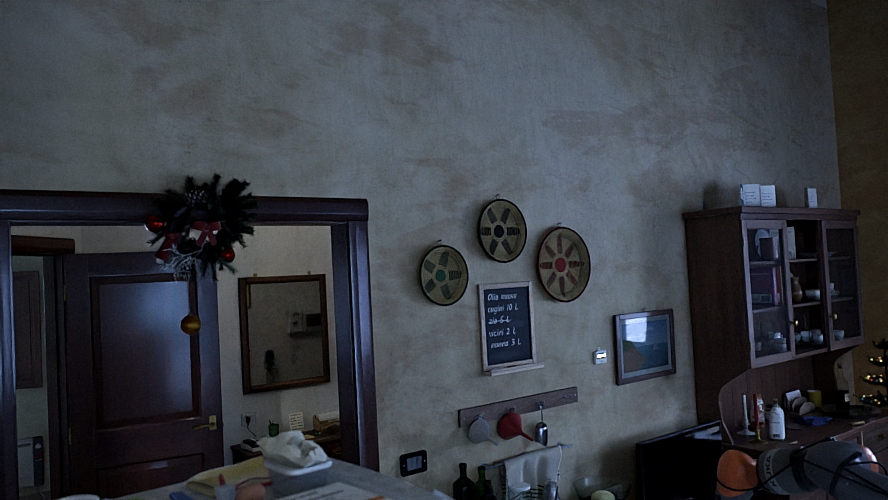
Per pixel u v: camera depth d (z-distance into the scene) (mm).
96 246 4142
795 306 3832
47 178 1955
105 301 3965
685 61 3841
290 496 1232
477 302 2857
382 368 2569
